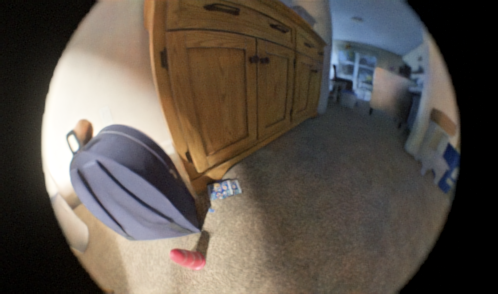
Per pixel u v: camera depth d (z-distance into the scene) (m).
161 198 0.194
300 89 0.730
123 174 0.133
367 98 3.355
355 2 0.630
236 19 0.266
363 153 0.644
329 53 0.915
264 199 0.447
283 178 0.536
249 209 0.411
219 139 0.431
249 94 0.445
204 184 0.470
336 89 1.887
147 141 0.232
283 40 0.440
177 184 0.294
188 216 0.283
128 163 0.146
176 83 0.252
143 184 0.161
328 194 0.432
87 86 0.166
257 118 0.542
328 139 0.819
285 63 0.520
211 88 0.332
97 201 0.103
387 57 1.850
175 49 0.207
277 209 0.405
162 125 0.617
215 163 0.458
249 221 0.369
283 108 0.659
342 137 0.842
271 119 0.616
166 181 0.234
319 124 1.060
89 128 0.107
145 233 0.223
